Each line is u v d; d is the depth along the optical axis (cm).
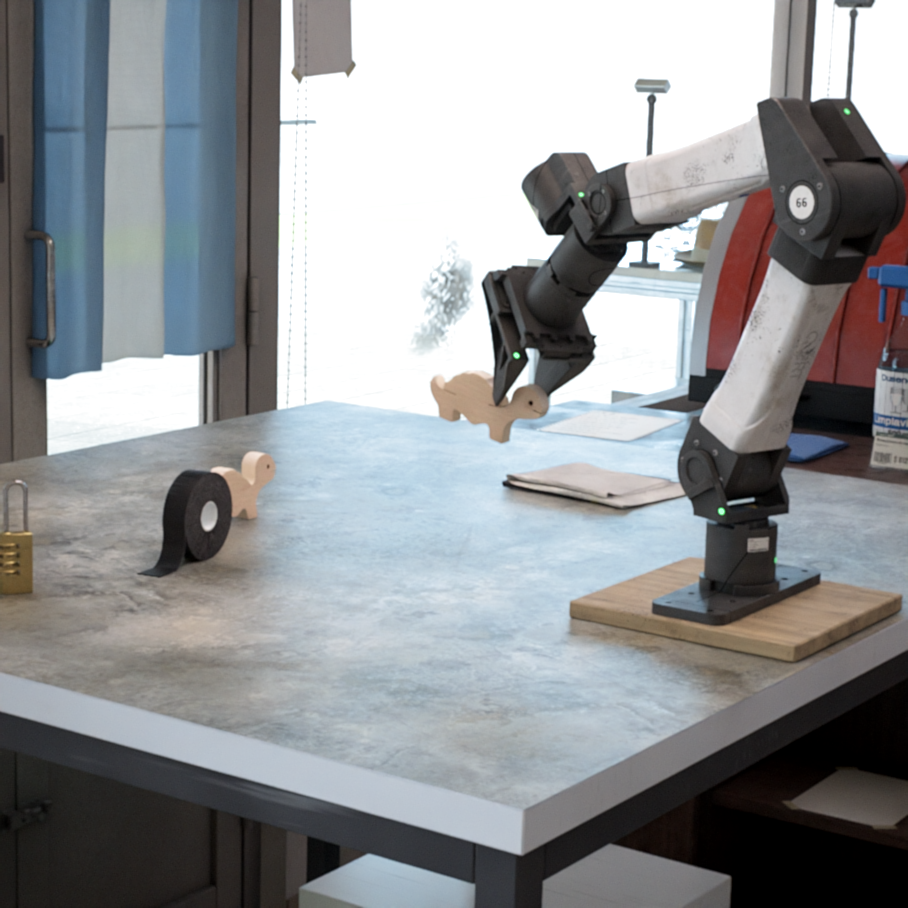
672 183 189.6
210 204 308.0
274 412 285.5
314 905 242.9
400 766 149.9
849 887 327.6
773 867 328.5
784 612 186.9
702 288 335.8
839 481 251.0
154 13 293.6
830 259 176.8
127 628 182.0
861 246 179.2
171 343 307.5
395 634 182.4
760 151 180.0
